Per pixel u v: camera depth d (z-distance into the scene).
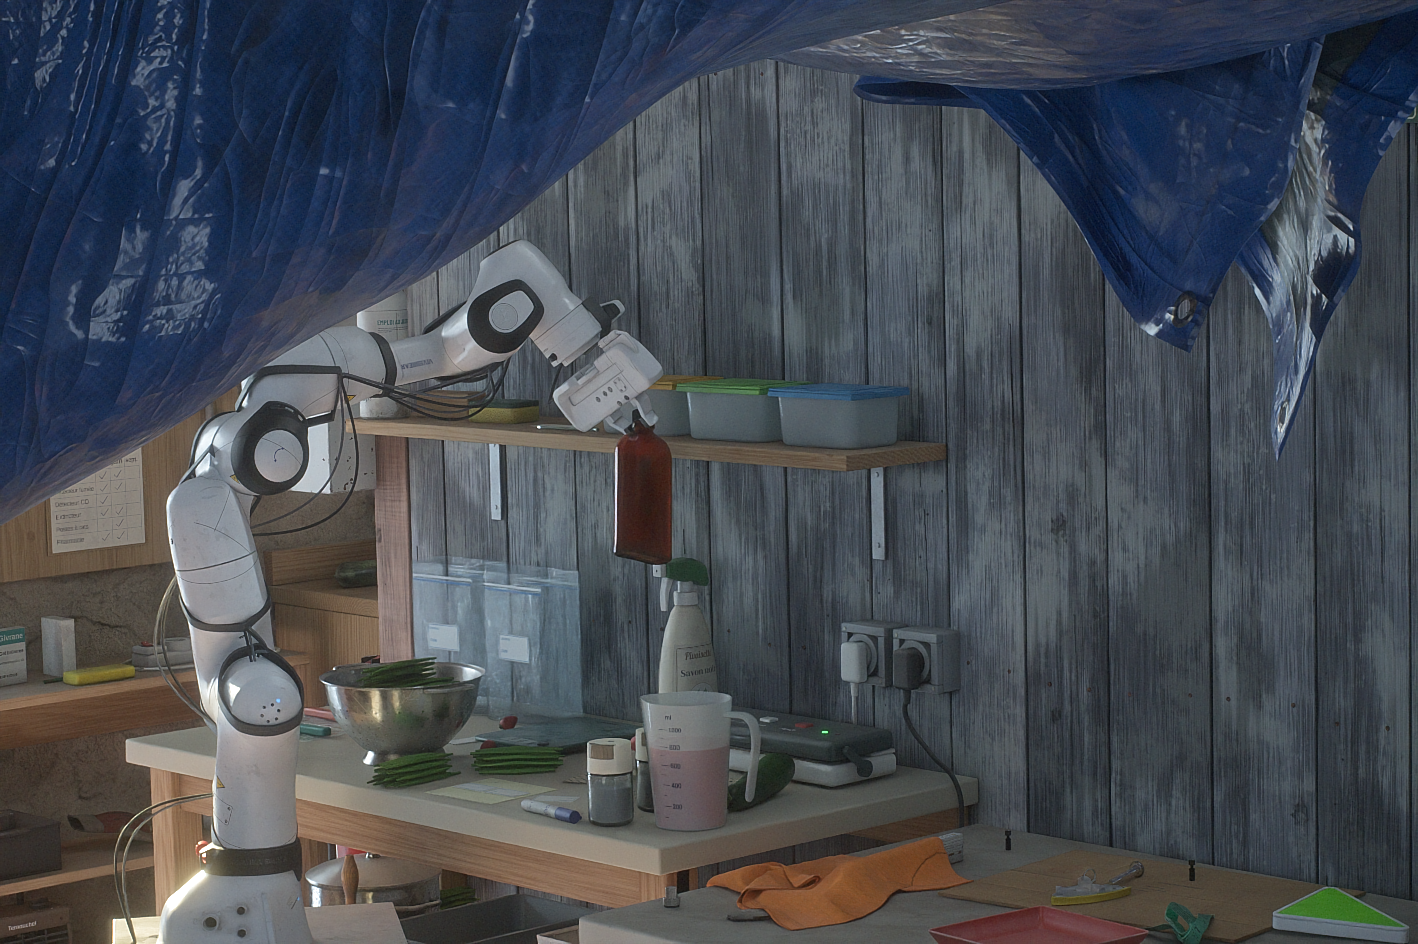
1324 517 4.147
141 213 1.200
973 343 4.549
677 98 4.939
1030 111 1.950
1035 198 4.448
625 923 3.973
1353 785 4.149
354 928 4.565
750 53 1.341
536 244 5.199
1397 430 4.057
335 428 5.476
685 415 4.814
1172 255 1.886
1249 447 4.223
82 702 6.473
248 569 4.399
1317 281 1.888
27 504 1.288
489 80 1.204
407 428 5.149
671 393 5.003
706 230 4.915
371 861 5.111
